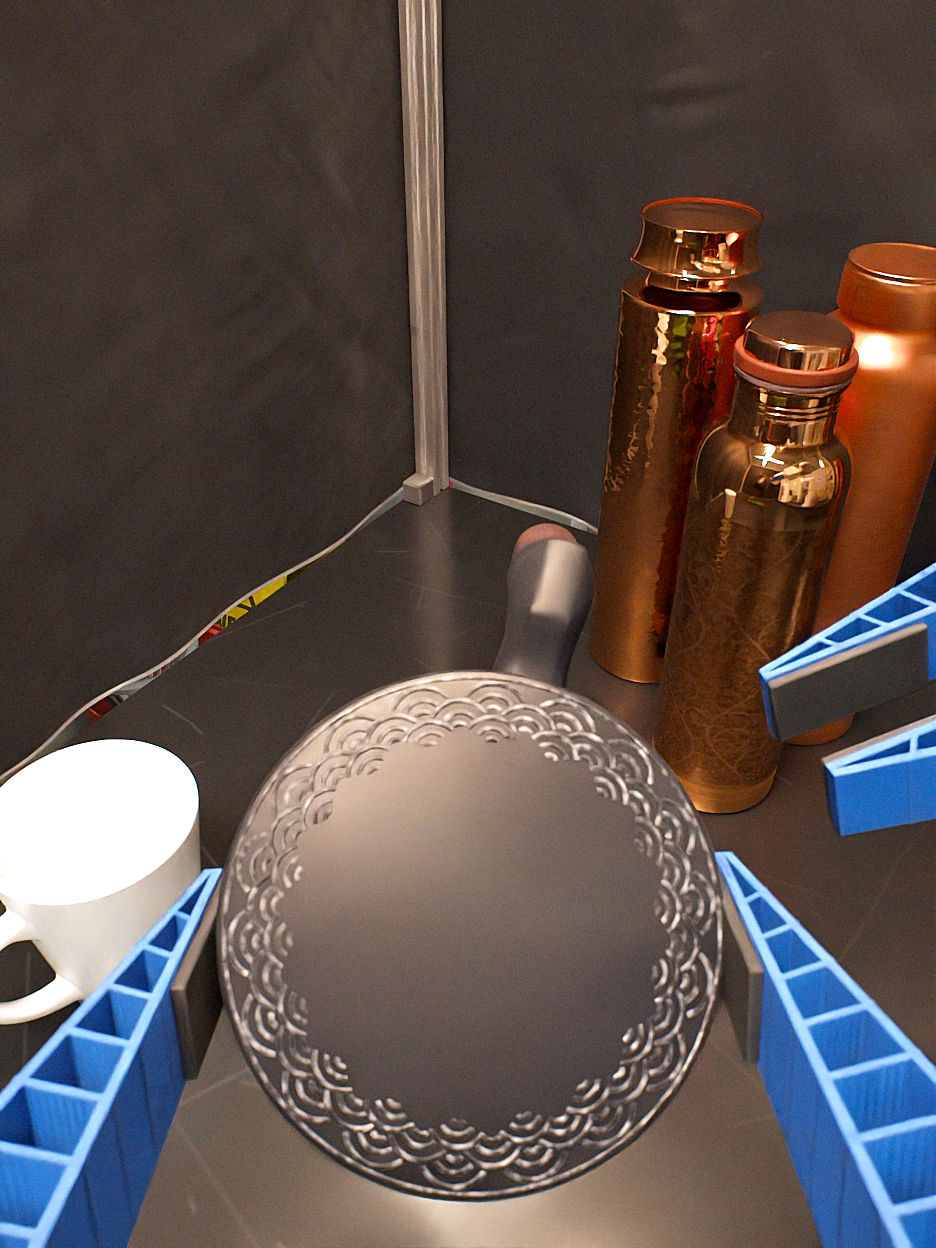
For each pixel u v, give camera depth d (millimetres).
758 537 441
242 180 574
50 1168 113
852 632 198
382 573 736
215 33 526
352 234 668
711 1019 156
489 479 815
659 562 579
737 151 584
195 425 612
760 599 460
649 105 592
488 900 154
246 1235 383
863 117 535
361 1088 150
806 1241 381
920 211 544
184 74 522
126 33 486
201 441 621
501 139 659
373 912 153
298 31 566
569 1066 151
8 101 446
